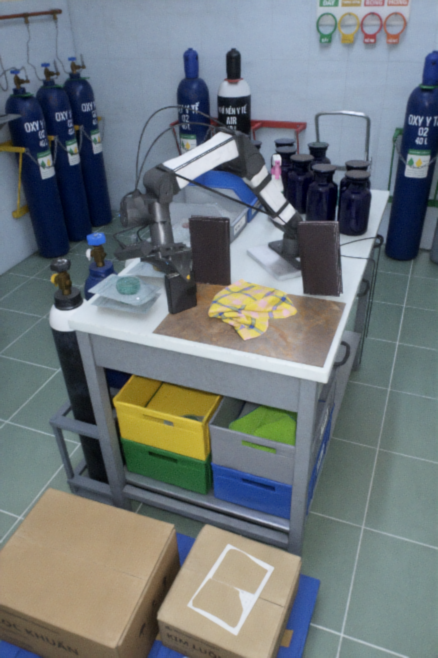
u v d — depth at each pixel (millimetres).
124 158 4217
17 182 3577
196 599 1358
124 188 4372
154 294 1413
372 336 2821
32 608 1251
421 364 2605
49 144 3532
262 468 1538
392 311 3023
